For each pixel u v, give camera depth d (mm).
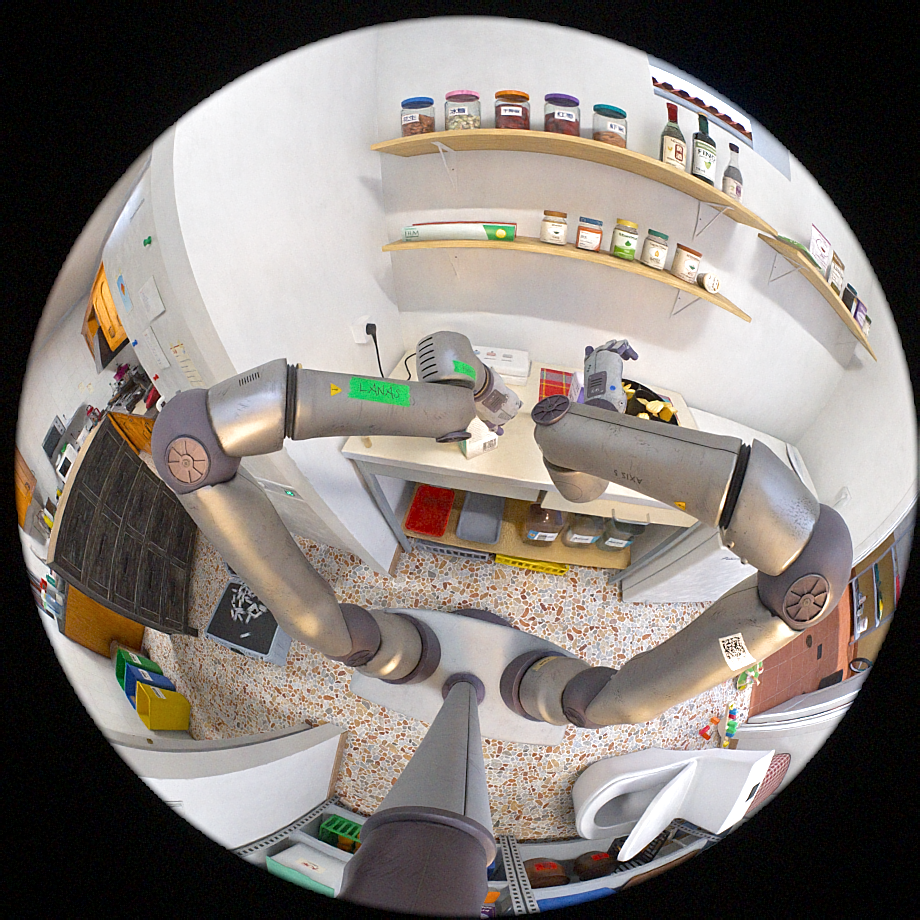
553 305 844
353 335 733
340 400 220
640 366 929
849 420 375
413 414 273
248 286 335
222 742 321
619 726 829
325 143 277
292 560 252
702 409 971
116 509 638
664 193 398
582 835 285
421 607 1289
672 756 521
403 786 65
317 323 566
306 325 531
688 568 771
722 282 537
